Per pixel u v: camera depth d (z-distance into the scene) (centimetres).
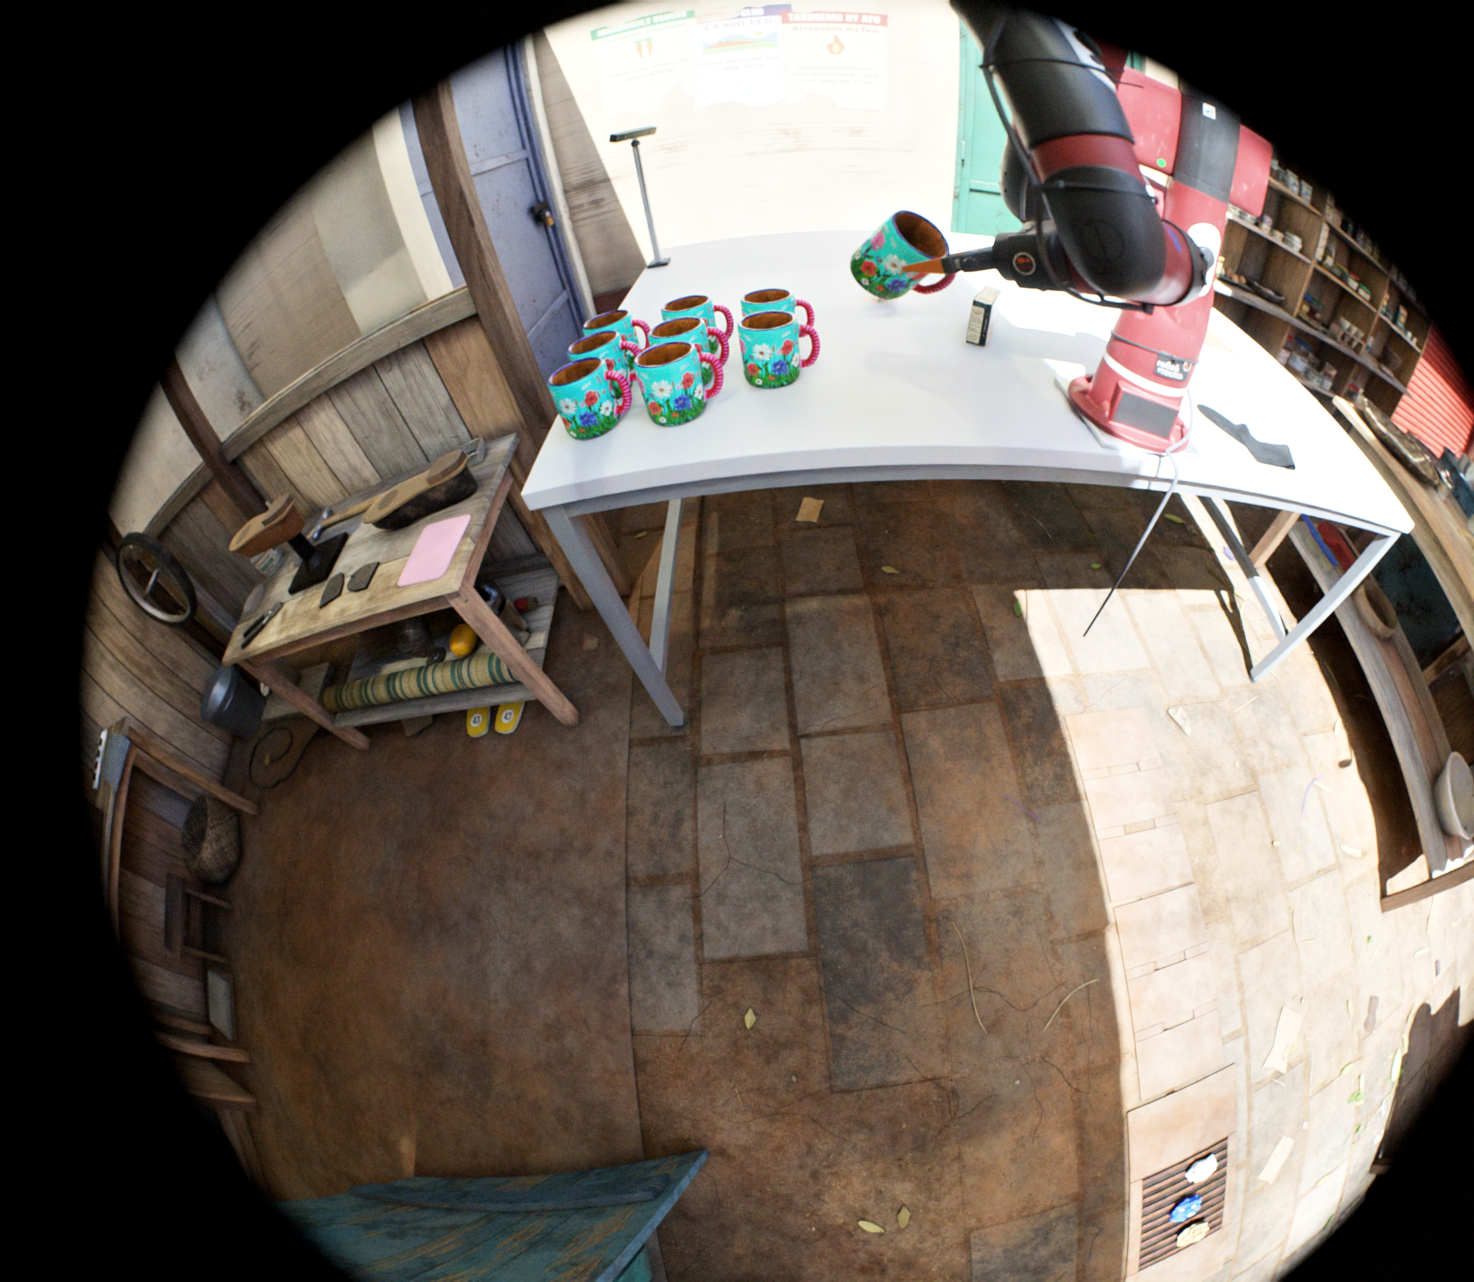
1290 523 128.7
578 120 87.3
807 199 135.0
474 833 119.5
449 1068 91.2
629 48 61.5
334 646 153.3
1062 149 18.2
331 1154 70.8
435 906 110.4
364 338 65.4
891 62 78.6
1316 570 123.6
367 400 79.0
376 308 62.5
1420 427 174.3
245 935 100.7
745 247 111.4
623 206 126.6
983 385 68.1
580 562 76.0
